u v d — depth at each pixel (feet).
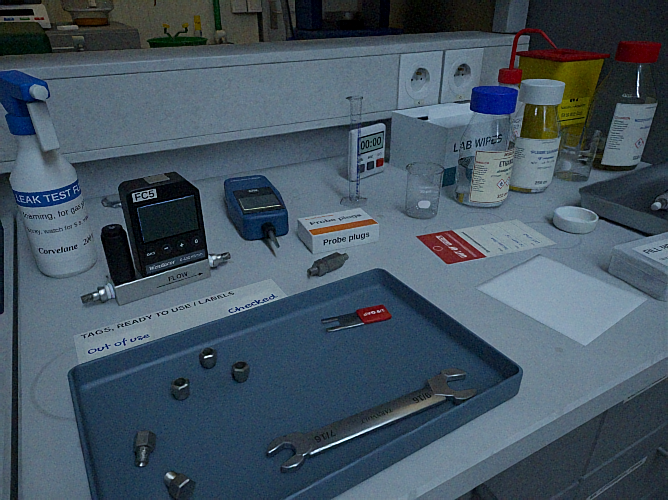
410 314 1.407
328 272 1.629
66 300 1.492
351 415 1.076
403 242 1.825
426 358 1.240
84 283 1.578
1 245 1.743
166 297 1.505
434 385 1.128
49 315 1.424
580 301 1.478
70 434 1.045
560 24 2.900
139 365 1.207
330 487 0.883
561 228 1.902
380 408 1.070
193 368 1.210
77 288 1.552
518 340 1.318
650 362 1.248
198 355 1.252
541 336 1.333
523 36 2.878
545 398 1.133
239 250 1.773
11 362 1.260
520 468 1.353
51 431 1.052
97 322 1.394
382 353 1.257
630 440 1.721
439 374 1.160
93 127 1.961
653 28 2.476
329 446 0.984
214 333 1.288
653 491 2.168
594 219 1.911
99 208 2.113
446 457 0.991
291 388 1.149
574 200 2.179
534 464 1.389
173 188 1.420
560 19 2.893
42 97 1.313
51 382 1.183
